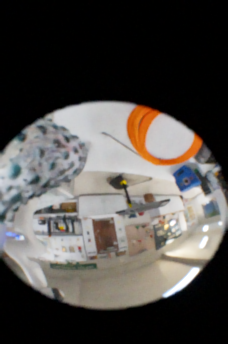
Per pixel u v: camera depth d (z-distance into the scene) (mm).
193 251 1179
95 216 1723
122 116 51
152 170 224
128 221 2355
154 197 2295
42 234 1646
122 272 1622
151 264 1733
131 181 1500
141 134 86
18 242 164
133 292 616
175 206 2383
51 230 1769
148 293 446
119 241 1868
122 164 195
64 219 1506
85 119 54
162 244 2172
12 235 1195
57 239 1619
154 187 1858
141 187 1809
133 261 1829
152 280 878
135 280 1093
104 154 154
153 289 526
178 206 2441
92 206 1688
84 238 1773
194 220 3299
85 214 1595
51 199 397
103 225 2000
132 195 2289
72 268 1446
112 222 2078
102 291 777
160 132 74
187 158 118
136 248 2024
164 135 79
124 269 1680
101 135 98
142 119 51
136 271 1560
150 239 2218
